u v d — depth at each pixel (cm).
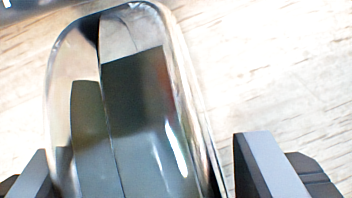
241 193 9.3
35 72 14.6
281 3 14.1
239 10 14.1
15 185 8.0
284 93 14.6
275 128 14.8
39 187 7.9
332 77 14.4
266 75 14.5
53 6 12.5
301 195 6.9
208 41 14.3
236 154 9.7
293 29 14.2
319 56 14.3
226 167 15.0
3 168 15.2
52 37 14.4
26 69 14.6
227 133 14.8
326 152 14.9
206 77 14.5
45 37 14.4
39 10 12.5
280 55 14.3
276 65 14.4
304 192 7.0
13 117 14.9
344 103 14.6
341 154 14.9
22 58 14.5
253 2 14.1
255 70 14.4
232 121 14.7
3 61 14.5
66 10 14.2
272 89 14.5
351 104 14.6
